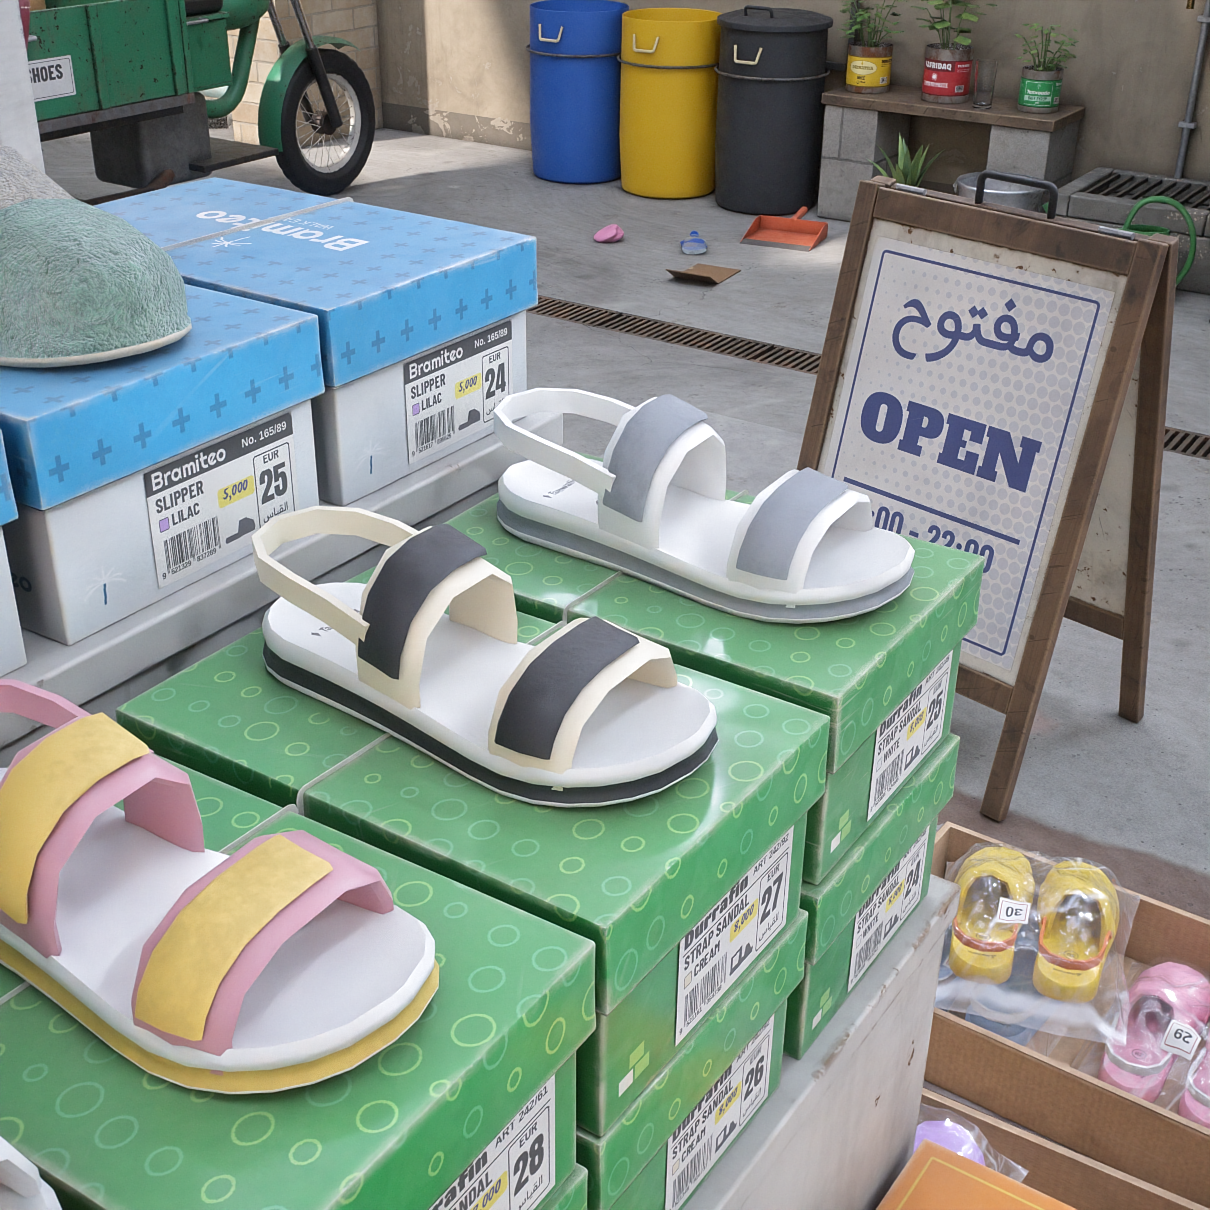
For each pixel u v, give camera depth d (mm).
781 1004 566
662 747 477
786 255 5136
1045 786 2445
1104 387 2156
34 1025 389
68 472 507
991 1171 754
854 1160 701
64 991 390
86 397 507
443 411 673
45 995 399
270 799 490
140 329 529
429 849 456
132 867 422
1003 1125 1314
